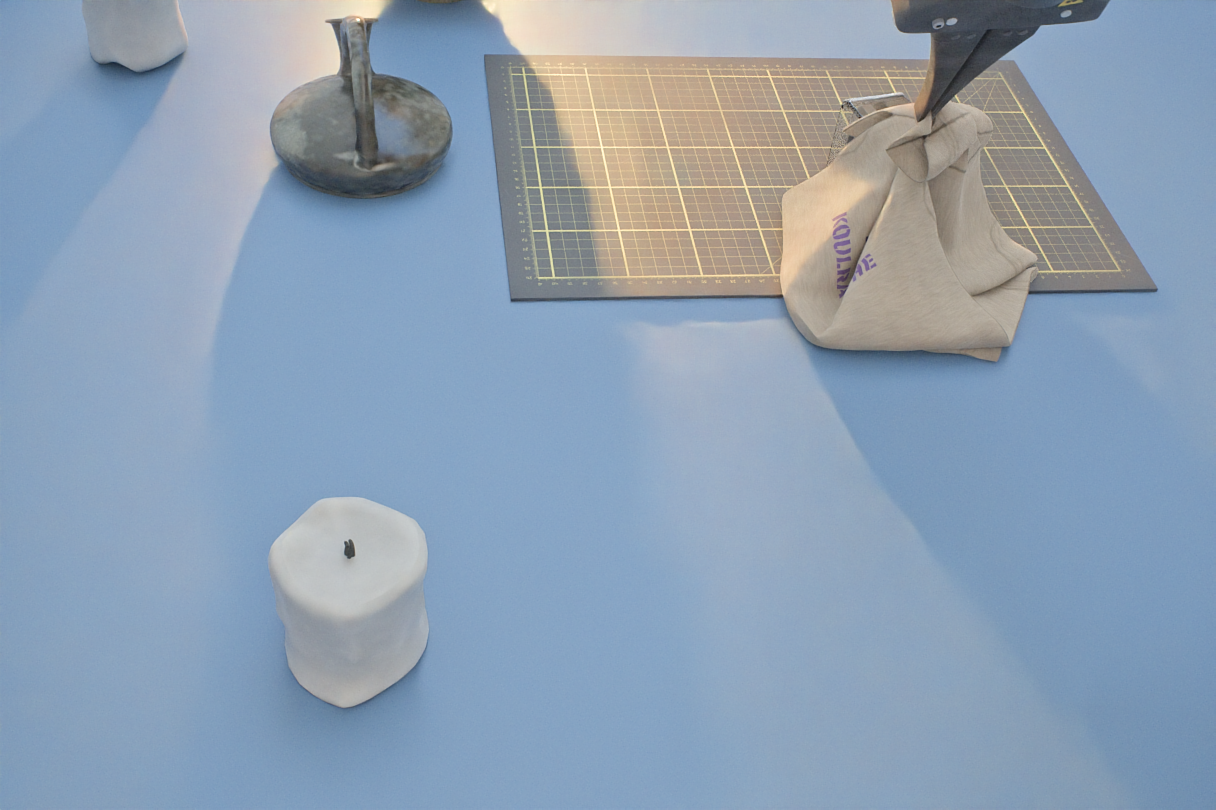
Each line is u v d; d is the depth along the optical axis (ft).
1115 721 2.207
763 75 3.542
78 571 2.247
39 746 2.016
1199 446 2.688
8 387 2.532
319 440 2.502
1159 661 2.301
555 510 2.429
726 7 3.805
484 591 2.287
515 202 3.058
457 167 3.151
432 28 3.589
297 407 2.557
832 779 2.087
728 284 2.913
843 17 3.820
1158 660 2.302
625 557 2.365
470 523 2.391
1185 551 2.485
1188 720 2.220
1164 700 2.245
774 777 2.081
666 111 3.379
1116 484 2.593
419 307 2.790
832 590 2.351
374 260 2.885
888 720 2.172
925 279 2.795
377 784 2.017
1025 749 2.155
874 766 2.110
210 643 2.169
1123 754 2.163
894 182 2.804
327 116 3.018
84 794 1.967
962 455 2.614
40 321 2.666
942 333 2.761
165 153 3.095
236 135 3.168
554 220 3.022
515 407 2.606
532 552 2.356
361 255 2.893
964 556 2.432
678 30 3.690
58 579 2.232
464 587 2.290
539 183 3.117
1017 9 2.305
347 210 3.001
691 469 2.528
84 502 2.352
